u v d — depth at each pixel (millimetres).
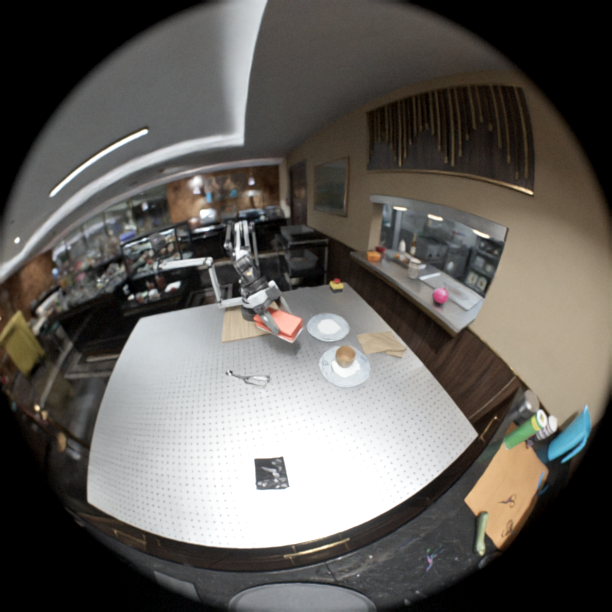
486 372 615
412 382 609
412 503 378
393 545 114
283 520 236
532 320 366
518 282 430
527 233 329
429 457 348
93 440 219
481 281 2602
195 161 2306
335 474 360
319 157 1942
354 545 166
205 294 2606
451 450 340
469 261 2978
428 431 427
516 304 453
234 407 543
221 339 829
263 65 396
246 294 574
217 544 126
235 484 317
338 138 1430
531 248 328
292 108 1058
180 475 293
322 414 535
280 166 3901
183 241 3560
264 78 541
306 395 599
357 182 1429
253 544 154
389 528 196
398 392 581
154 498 183
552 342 247
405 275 1132
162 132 1066
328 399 583
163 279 1776
